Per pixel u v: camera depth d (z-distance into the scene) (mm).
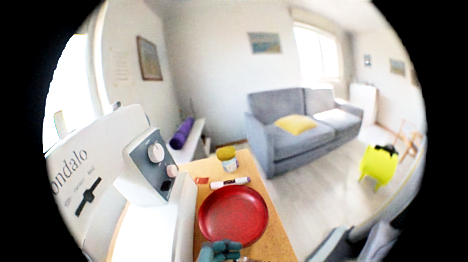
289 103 1413
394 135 718
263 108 1388
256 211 210
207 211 218
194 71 1332
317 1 510
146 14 437
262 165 1167
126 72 455
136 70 568
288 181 1047
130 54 452
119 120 112
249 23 1084
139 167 130
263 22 1084
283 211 774
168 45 1060
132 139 140
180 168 427
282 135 1084
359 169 713
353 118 1057
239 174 348
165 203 170
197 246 157
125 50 383
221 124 1761
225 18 1005
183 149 749
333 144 1053
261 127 975
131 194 146
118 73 378
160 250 90
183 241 132
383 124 1078
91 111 249
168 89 1185
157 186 160
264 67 1447
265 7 929
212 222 200
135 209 160
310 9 811
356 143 1146
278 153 922
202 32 1073
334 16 698
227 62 1350
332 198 690
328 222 523
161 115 966
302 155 1006
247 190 243
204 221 193
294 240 519
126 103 491
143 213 154
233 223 197
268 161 952
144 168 141
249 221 194
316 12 835
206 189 312
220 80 1455
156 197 156
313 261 244
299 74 1548
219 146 1927
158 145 181
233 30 1123
